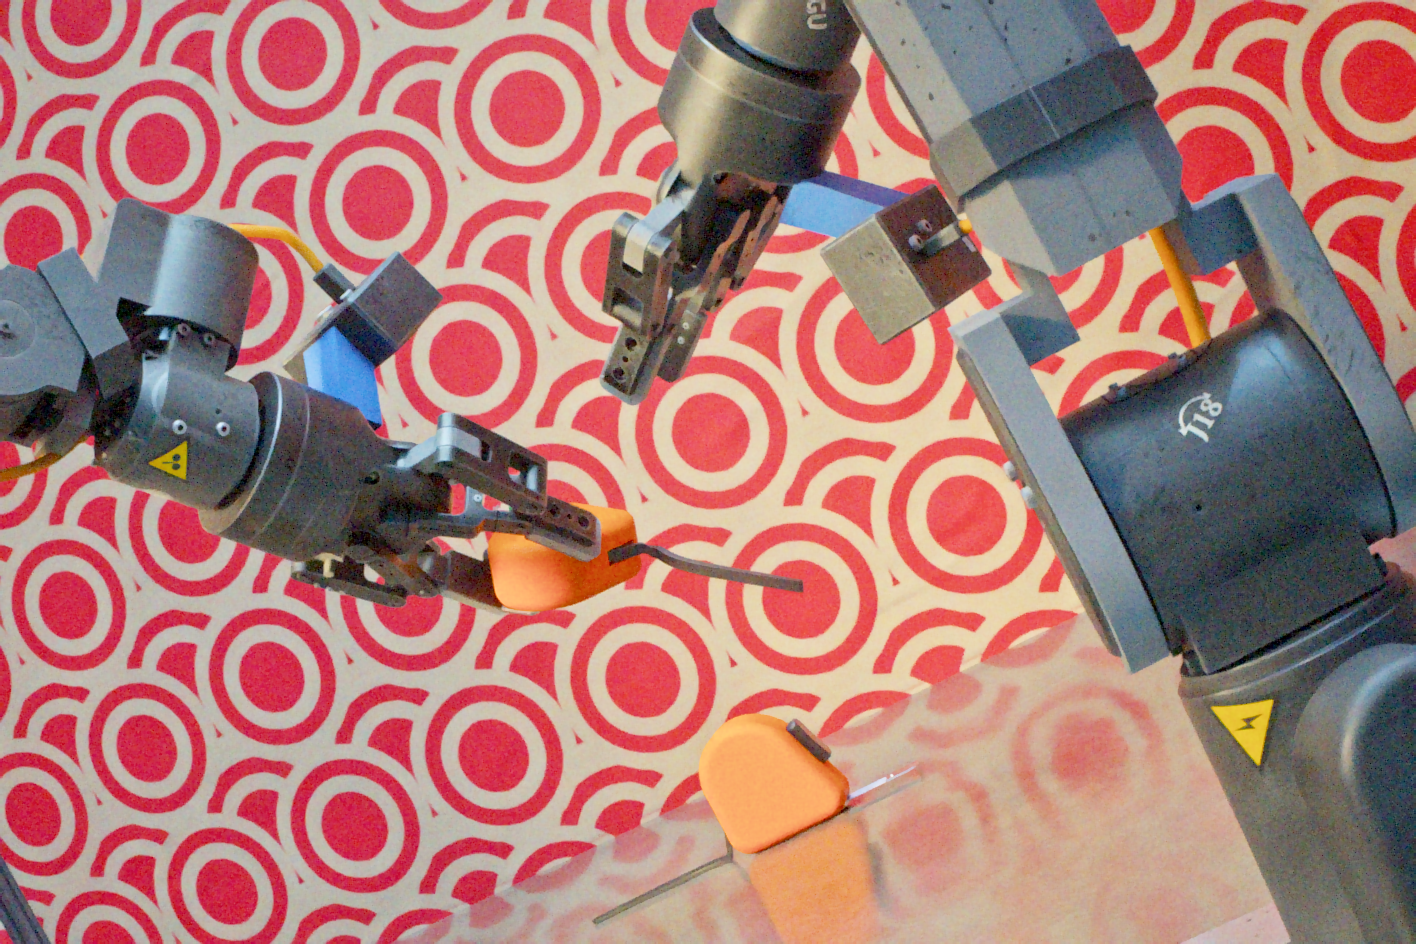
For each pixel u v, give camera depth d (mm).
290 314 1358
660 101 787
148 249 826
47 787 1536
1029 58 396
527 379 1314
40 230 1405
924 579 1261
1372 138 1082
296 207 1334
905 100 424
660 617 1329
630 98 1236
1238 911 568
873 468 1252
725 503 1292
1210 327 1152
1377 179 1088
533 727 1383
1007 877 747
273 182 1334
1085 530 414
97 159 1374
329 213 1327
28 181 1397
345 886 1469
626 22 1221
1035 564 1233
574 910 1191
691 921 983
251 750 1464
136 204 827
